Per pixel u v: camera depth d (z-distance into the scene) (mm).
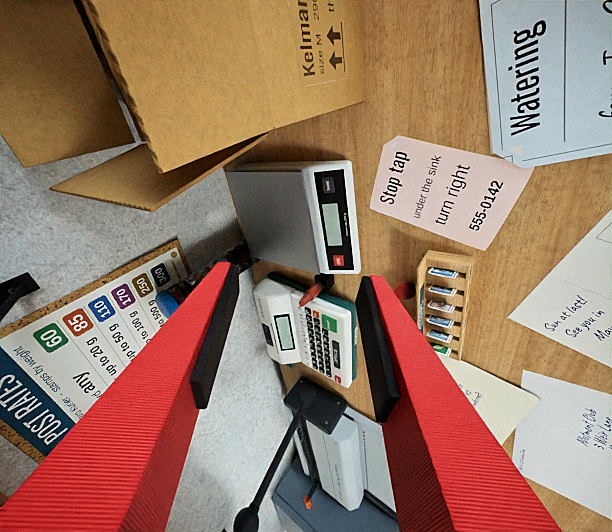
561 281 274
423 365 51
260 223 451
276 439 871
